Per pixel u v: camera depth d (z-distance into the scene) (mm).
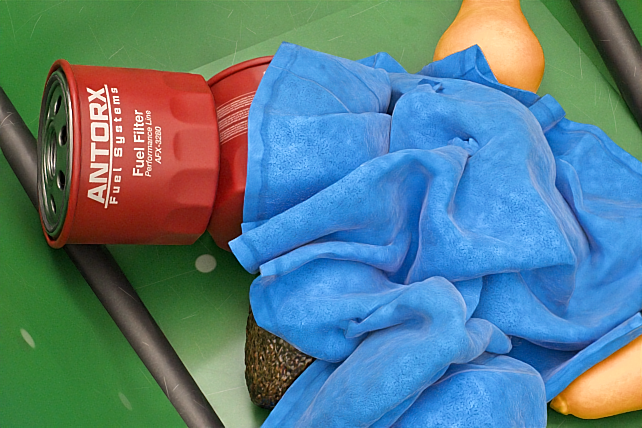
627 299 761
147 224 720
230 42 890
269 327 708
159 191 709
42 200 760
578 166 834
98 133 693
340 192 703
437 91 789
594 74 885
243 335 776
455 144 766
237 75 759
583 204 809
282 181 721
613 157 845
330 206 703
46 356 640
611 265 772
